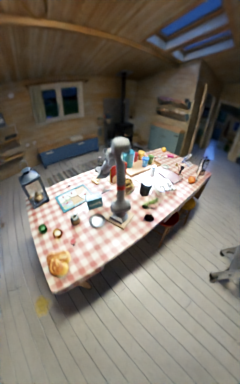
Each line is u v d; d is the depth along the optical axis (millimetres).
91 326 801
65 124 2784
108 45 1289
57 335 698
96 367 538
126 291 1069
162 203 947
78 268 580
